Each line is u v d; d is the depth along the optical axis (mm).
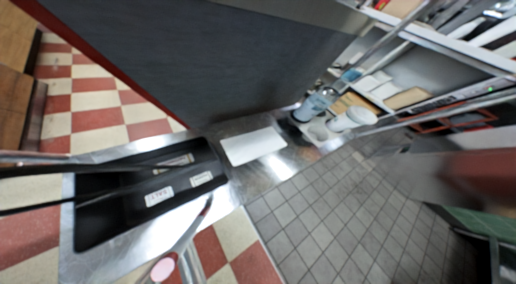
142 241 169
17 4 89
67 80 901
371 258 693
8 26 832
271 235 646
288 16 176
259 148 251
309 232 696
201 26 145
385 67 950
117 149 229
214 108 333
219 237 592
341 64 1191
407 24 230
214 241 580
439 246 831
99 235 140
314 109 274
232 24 157
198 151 260
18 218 484
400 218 885
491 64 541
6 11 876
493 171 595
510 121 1517
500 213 643
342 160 1086
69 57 1036
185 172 230
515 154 527
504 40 1274
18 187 532
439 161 734
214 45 173
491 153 574
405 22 228
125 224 171
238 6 142
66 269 142
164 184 211
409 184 936
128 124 815
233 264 550
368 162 1129
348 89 1198
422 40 653
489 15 1213
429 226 903
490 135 664
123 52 139
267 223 673
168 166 131
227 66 217
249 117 362
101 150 221
